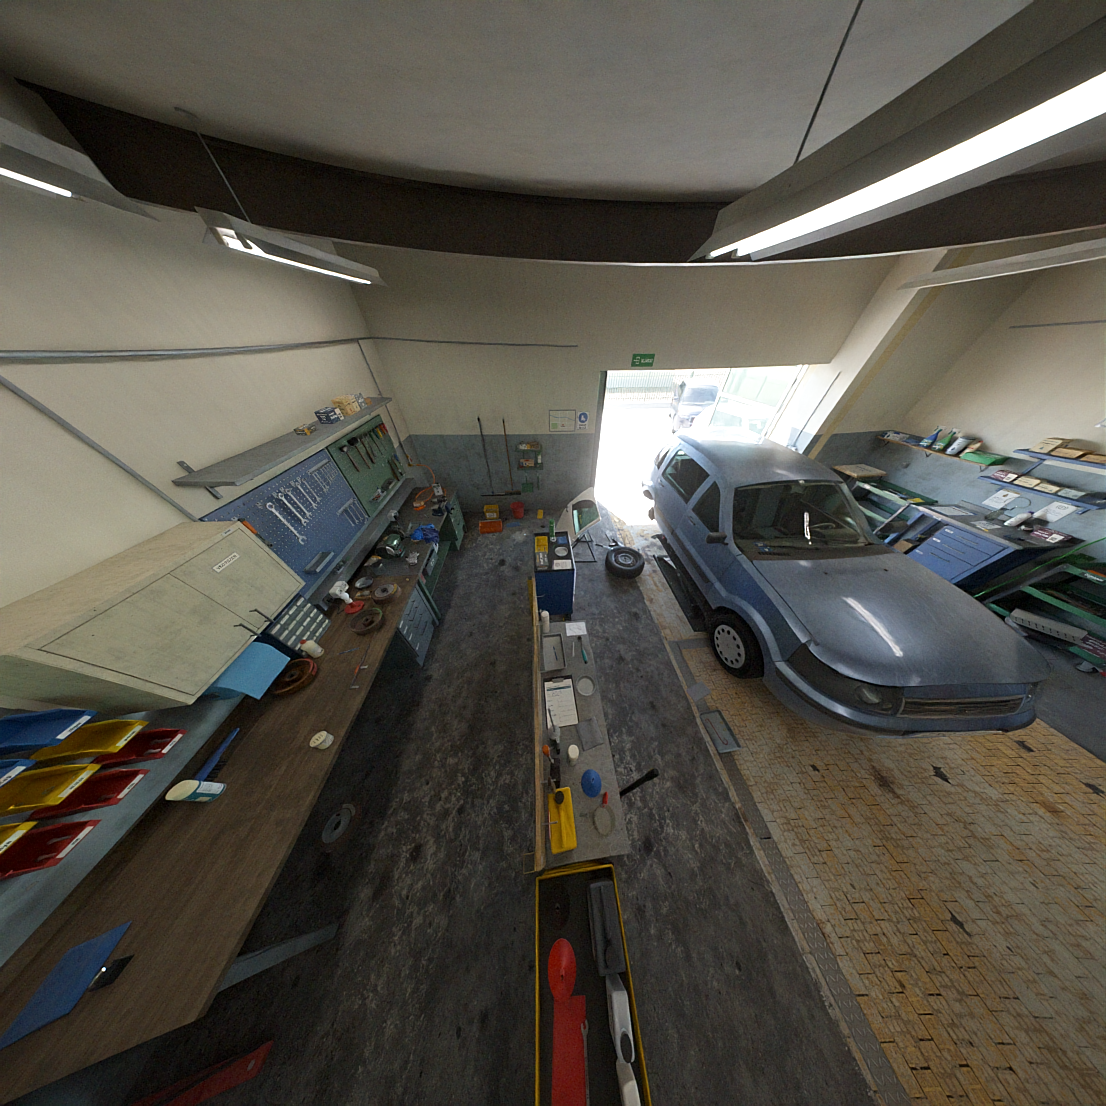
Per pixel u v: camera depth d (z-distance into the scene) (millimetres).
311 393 2476
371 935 1745
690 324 3705
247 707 1827
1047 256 2587
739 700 2737
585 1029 1138
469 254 1706
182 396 1649
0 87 1370
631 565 3986
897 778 2366
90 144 1509
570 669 2063
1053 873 2096
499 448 4511
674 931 1761
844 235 1913
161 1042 1607
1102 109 407
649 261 1810
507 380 3880
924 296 3486
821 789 2274
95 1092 1459
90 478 1341
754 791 2236
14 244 1296
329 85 1005
